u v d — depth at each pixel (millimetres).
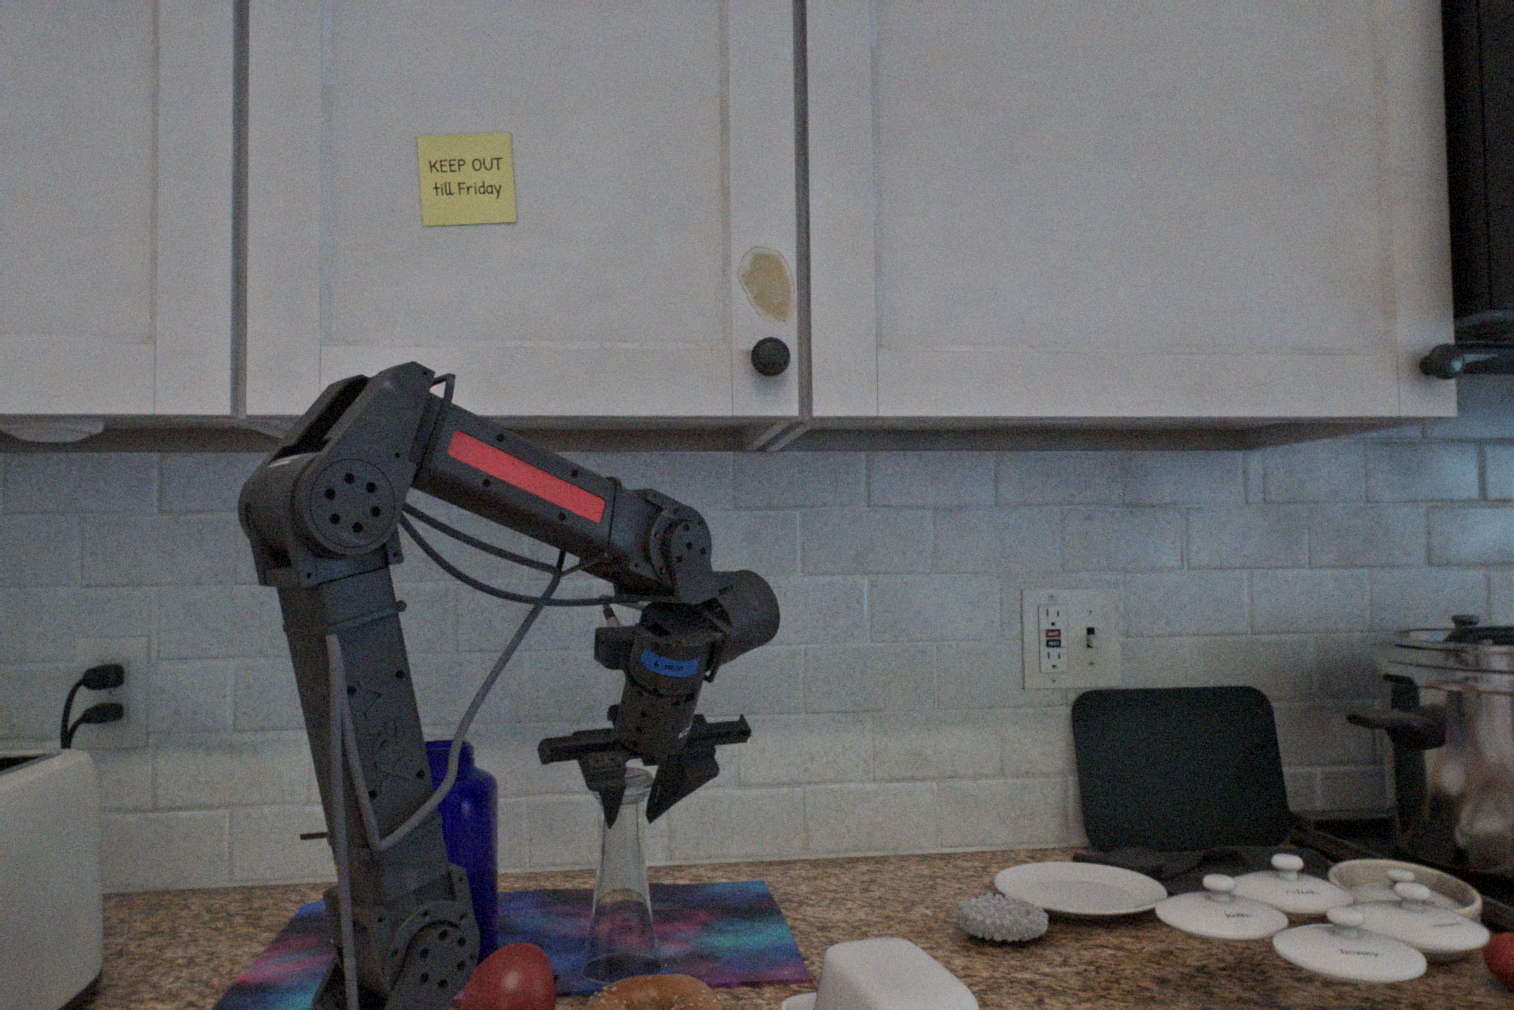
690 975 889
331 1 917
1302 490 1329
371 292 909
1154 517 1306
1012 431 1299
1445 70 1039
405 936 620
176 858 1159
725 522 1245
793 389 940
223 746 1170
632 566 753
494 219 923
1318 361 999
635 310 934
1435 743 1070
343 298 906
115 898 1127
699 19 954
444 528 727
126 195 891
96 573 1164
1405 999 838
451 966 629
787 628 1247
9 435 1168
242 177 914
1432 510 1348
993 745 1269
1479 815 1043
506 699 1207
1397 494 1344
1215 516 1315
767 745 1238
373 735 615
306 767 1180
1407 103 1022
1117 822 1242
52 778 817
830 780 1244
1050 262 980
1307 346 1005
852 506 1265
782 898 1093
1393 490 1343
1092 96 993
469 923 649
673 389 928
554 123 934
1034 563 1285
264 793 1172
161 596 1171
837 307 949
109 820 1153
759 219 944
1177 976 885
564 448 1236
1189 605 1305
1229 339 997
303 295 896
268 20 904
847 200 955
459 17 930
